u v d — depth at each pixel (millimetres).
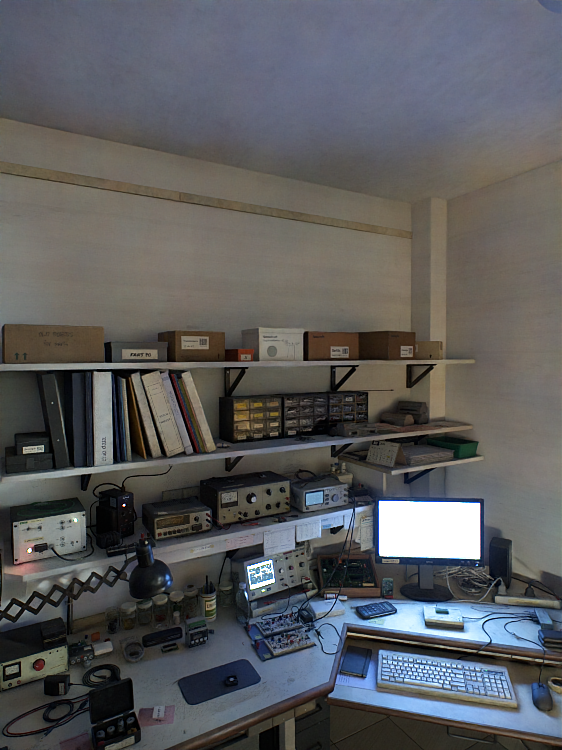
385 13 1233
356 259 2587
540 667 1821
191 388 1811
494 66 1461
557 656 1756
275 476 2112
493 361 2473
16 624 1829
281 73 1492
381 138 1939
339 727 2397
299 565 2211
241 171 2238
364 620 1987
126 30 1292
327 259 2493
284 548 1996
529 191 2286
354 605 2087
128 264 1996
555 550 2217
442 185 2475
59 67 1455
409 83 1550
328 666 1692
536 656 1773
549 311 2216
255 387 2307
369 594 2172
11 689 1583
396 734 2351
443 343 2724
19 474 1523
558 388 2188
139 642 1768
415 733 2356
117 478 1999
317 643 1829
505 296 2406
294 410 2242
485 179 2394
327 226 2487
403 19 1256
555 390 2200
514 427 2380
